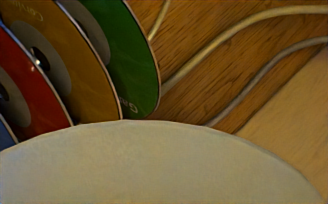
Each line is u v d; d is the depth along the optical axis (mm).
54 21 432
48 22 438
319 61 838
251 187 87
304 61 814
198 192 85
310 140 777
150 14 628
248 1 709
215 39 692
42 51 464
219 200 86
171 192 85
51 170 84
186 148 84
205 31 684
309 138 778
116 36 458
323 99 805
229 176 86
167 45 657
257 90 776
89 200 85
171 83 670
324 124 786
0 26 409
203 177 85
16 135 485
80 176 84
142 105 484
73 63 445
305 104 806
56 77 471
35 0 433
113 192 84
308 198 90
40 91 421
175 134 83
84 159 84
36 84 419
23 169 85
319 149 768
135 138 83
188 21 663
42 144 84
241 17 711
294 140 780
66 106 485
